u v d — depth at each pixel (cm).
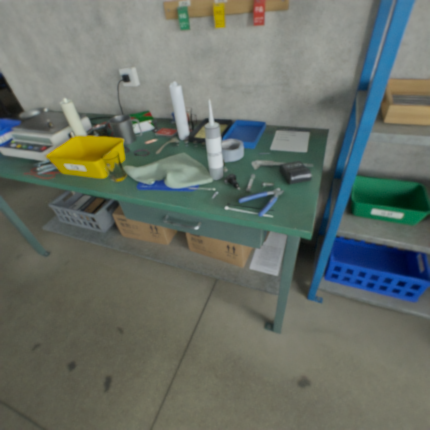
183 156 111.8
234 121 134.3
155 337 136.0
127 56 132.2
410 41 90.0
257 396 112.8
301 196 85.4
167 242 158.3
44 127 125.8
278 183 91.8
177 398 115.1
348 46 97.2
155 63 129.2
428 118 73.8
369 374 114.9
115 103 154.7
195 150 115.7
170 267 168.6
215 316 141.3
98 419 112.3
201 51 117.5
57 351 135.6
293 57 106.0
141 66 133.0
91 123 150.6
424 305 121.0
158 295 154.2
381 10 84.9
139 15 117.1
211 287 154.8
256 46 108.3
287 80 112.4
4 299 162.8
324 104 113.3
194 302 148.6
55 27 136.2
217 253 144.2
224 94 126.8
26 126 129.3
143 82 138.7
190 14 107.8
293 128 122.5
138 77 137.8
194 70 124.4
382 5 84.1
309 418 105.7
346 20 92.6
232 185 93.6
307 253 166.4
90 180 105.4
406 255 140.6
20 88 175.6
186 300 150.0
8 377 128.5
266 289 131.5
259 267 141.6
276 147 110.7
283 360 122.2
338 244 151.2
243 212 82.3
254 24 99.2
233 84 122.0
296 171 88.3
